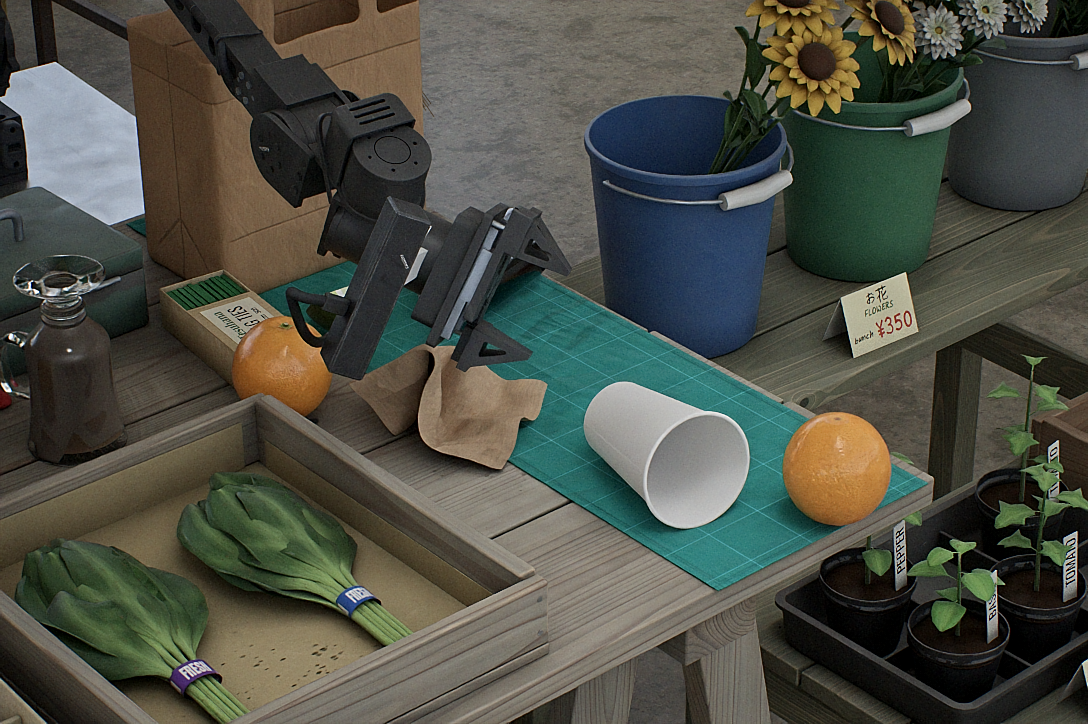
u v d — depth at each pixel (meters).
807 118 2.533
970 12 2.387
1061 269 2.650
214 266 2.209
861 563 2.412
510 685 1.746
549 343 2.153
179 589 1.802
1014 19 2.415
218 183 2.162
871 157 2.545
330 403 2.074
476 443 2.002
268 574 1.810
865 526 1.933
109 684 1.644
